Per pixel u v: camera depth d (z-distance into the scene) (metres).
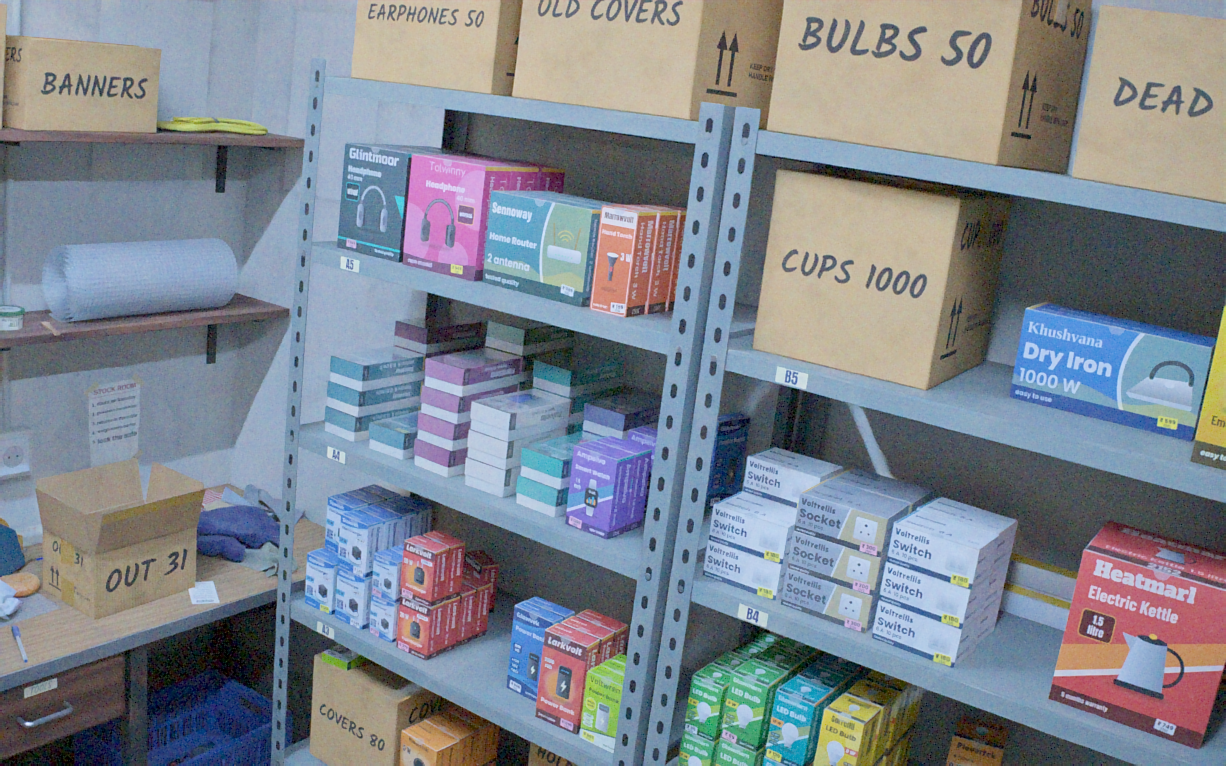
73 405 2.738
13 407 2.606
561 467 2.033
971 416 1.569
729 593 1.826
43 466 2.704
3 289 2.509
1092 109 1.453
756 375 1.750
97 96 2.349
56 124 2.286
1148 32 1.406
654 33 1.820
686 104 1.794
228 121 2.756
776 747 1.832
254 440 3.117
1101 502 1.895
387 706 2.375
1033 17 1.544
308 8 2.818
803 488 1.871
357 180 2.220
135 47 2.398
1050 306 1.711
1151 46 1.407
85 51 2.301
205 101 2.853
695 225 1.776
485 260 2.069
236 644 3.277
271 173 2.958
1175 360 1.549
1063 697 1.570
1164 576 1.478
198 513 2.481
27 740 2.153
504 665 2.294
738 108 1.712
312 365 2.949
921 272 1.637
